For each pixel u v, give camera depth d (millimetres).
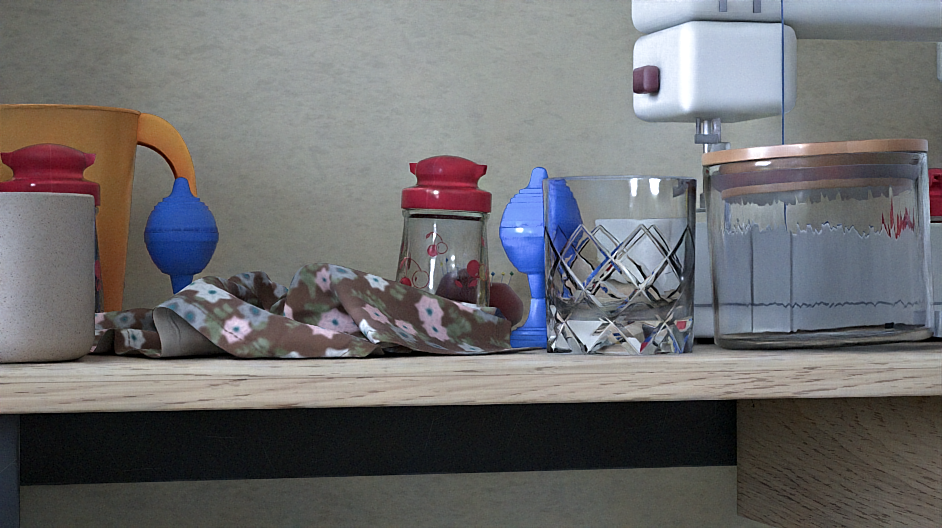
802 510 1391
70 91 1452
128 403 965
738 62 1229
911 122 1609
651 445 1502
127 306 1462
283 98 1489
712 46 1225
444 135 1518
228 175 1479
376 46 1505
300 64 1492
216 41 1477
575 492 1542
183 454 1420
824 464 1356
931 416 1209
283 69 1489
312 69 1494
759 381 1041
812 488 1375
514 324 1447
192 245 1246
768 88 1234
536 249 1134
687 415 1509
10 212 967
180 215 1245
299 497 1492
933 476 1207
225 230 1479
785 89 1237
